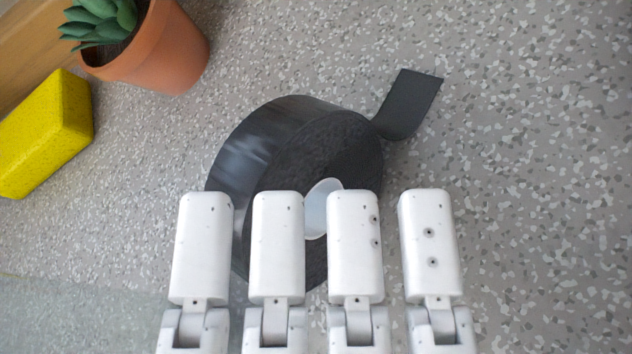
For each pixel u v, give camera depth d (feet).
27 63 1.416
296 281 0.376
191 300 0.375
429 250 0.384
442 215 0.398
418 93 0.764
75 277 1.124
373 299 0.388
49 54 1.393
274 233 0.391
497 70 0.709
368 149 0.666
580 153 0.613
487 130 0.689
